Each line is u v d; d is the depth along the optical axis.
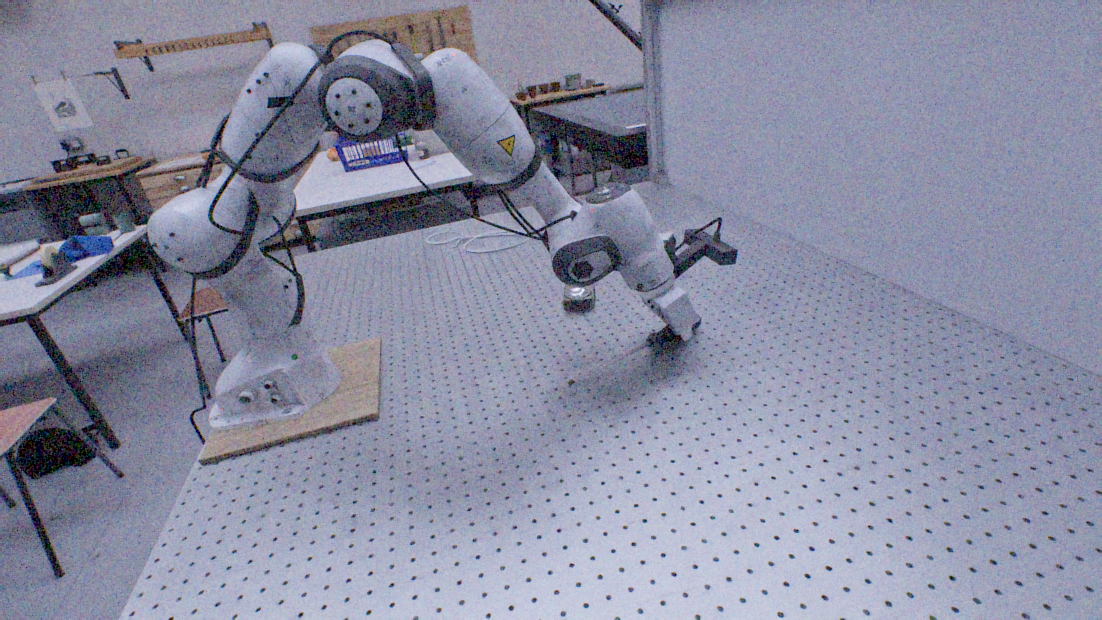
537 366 0.973
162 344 3.391
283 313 0.883
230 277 0.809
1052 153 0.744
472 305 1.240
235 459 0.853
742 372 0.874
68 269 2.421
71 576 1.813
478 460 0.774
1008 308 0.854
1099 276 0.725
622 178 3.018
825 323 0.969
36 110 4.643
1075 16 0.683
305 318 0.928
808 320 0.986
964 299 0.923
